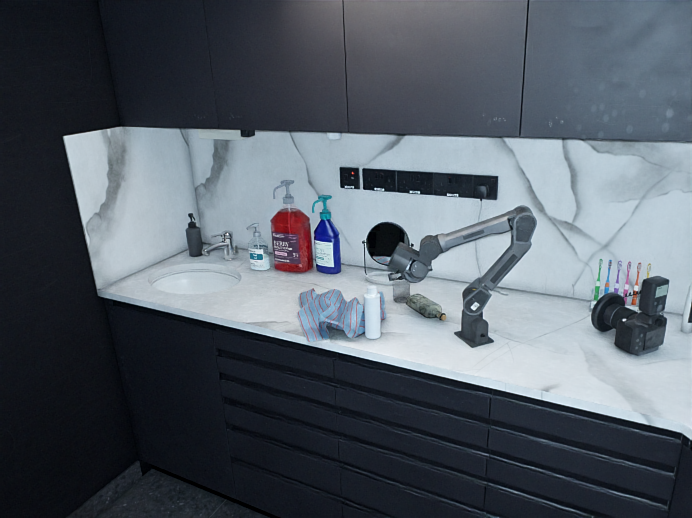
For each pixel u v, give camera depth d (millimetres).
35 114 1891
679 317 1760
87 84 2049
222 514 2318
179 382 2176
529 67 1423
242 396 2023
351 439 1877
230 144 2411
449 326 1774
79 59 2008
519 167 1861
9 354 1918
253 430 2058
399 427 1758
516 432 1560
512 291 2003
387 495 1839
